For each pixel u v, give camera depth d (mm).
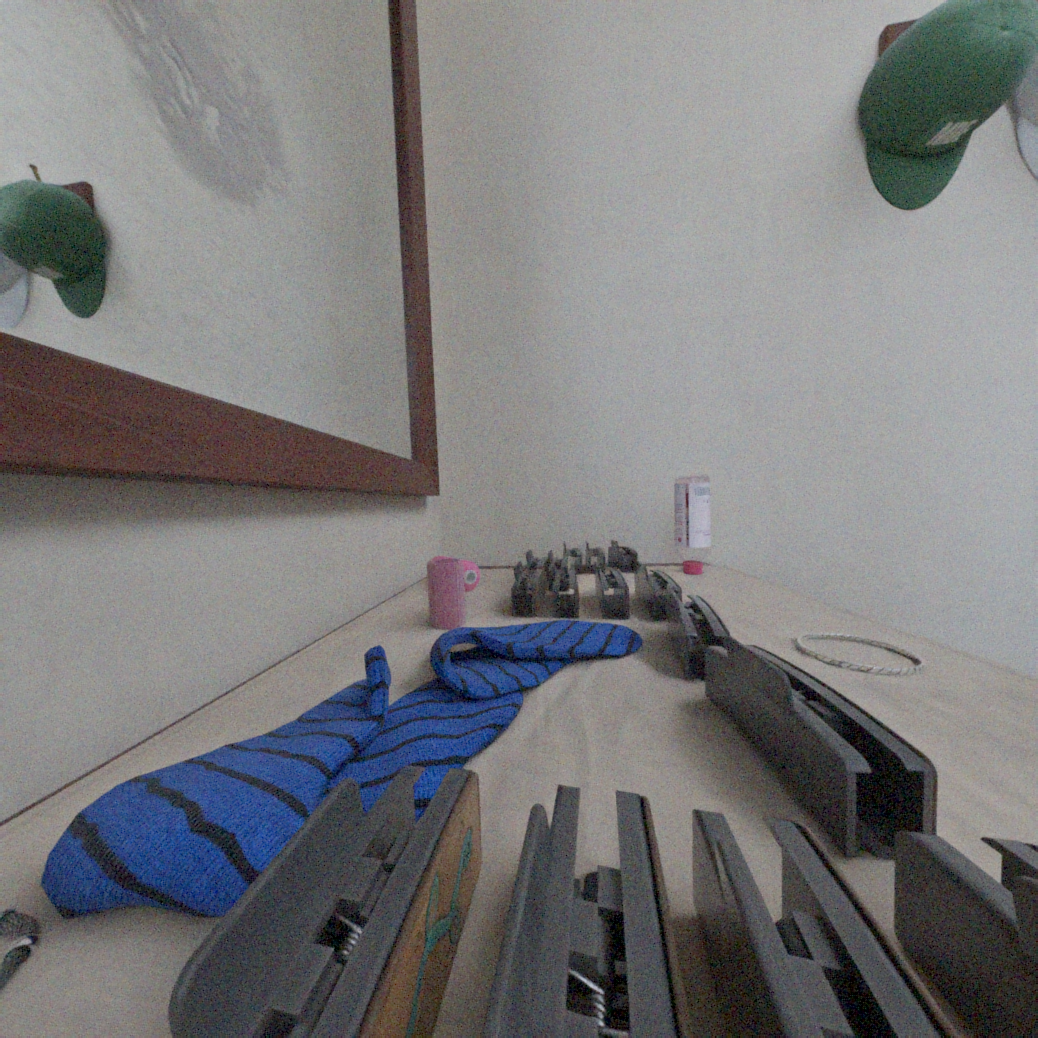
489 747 173
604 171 676
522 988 55
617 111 667
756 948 54
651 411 689
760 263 650
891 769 119
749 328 658
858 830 120
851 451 647
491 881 111
